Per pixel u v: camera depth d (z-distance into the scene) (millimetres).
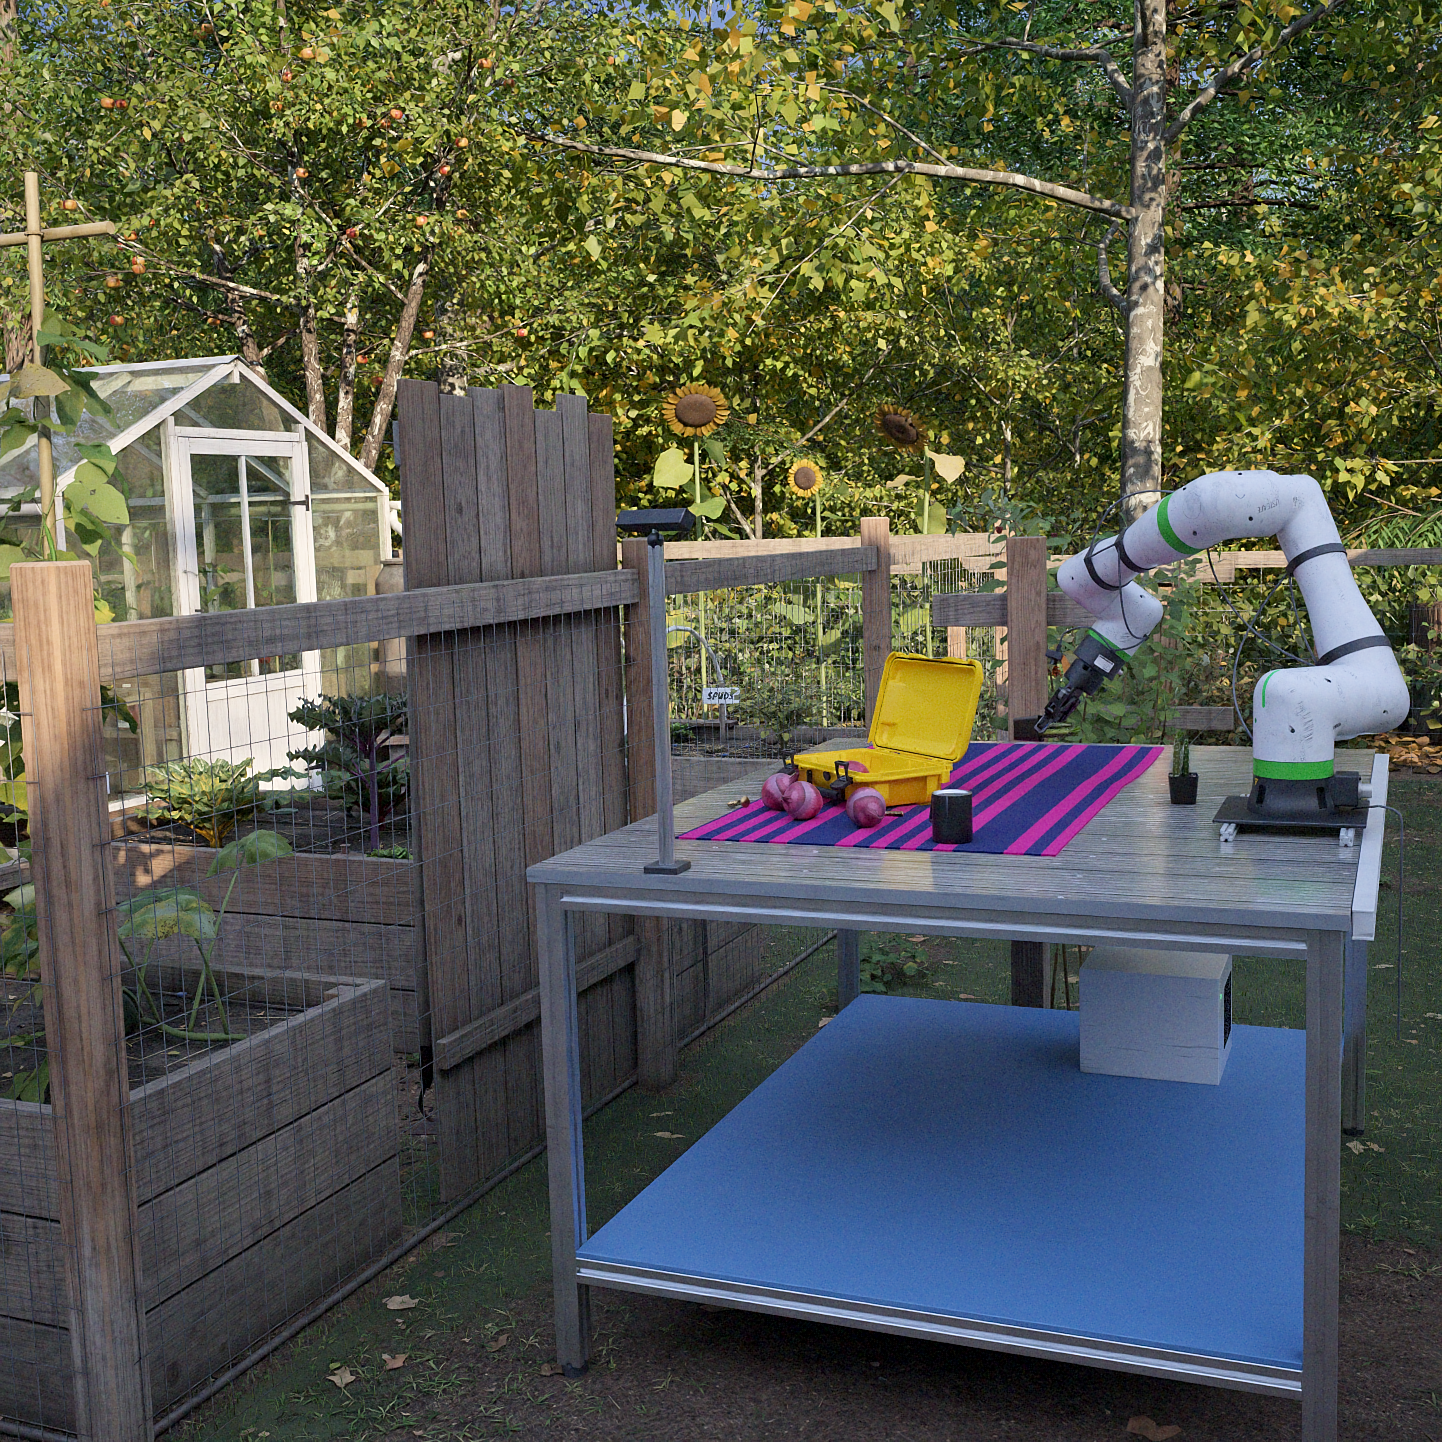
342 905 4789
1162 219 11826
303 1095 3208
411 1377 2942
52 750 2444
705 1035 4847
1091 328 14671
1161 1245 2846
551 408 13303
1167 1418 2742
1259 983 5177
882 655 6105
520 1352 3031
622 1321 3135
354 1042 3358
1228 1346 2499
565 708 3844
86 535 2896
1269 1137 3311
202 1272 2734
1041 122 16360
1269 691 2928
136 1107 2792
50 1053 2519
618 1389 2890
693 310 14581
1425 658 9876
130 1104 2779
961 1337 2643
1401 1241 3364
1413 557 8520
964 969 5443
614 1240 2937
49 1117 2730
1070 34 15386
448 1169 3587
